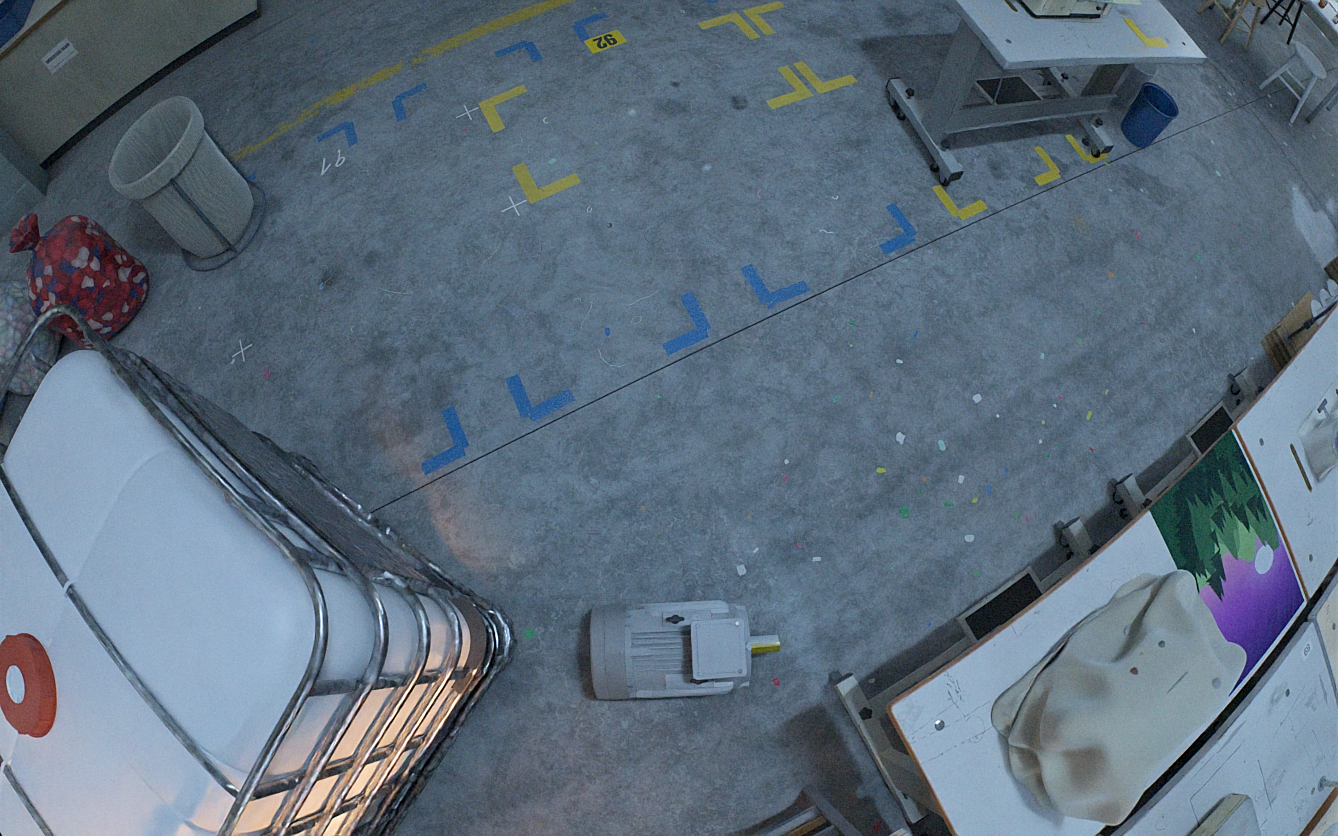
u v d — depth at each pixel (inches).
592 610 69.73
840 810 69.23
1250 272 92.66
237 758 31.41
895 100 98.72
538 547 79.37
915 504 80.67
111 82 99.56
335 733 37.71
